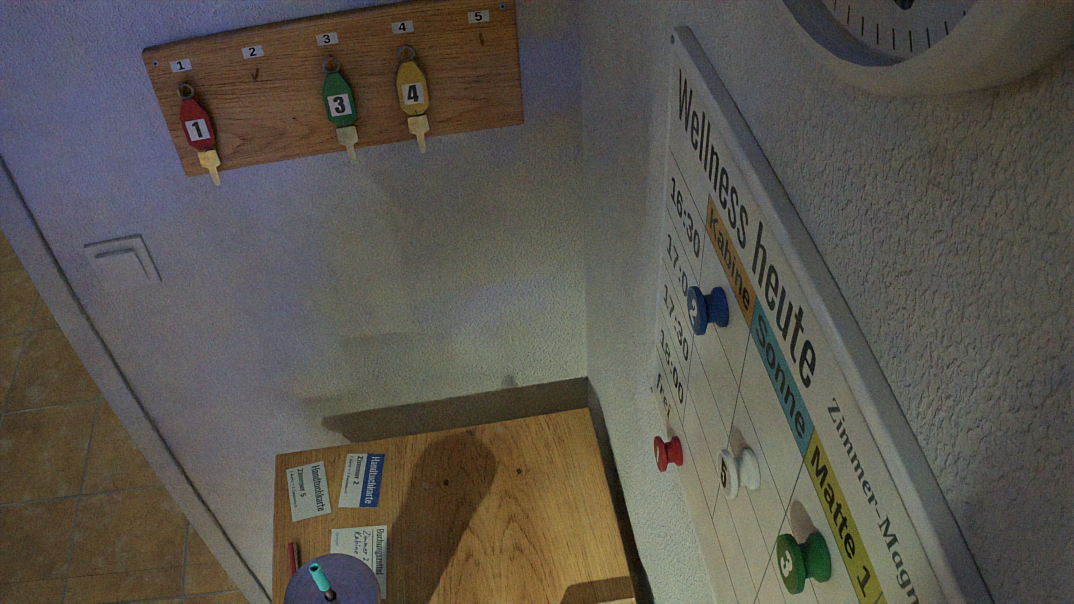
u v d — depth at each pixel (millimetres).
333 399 1310
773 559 472
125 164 947
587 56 909
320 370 1258
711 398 565
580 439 1186
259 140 944
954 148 255
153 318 1127
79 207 976
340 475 1160
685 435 660
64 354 2359
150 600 1828
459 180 1054
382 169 1022
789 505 433
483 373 1323
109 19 817
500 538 1087
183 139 923
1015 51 181
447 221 1097
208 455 1361
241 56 865
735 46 444
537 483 1141
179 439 1320
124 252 1020
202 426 1306
